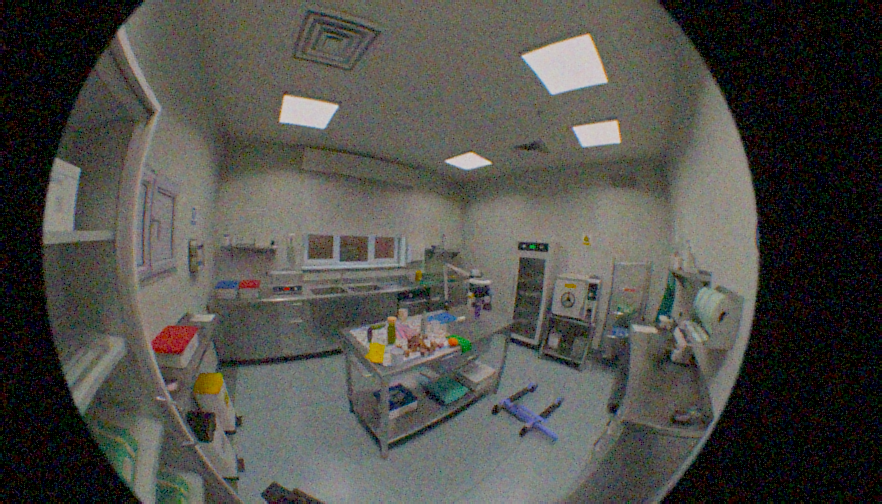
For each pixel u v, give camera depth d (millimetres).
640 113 882
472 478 931
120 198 189
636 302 1799
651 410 325
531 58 936
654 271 1573
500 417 1568
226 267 2378
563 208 2880
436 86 1558
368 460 1142
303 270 3023
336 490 815
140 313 258
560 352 2371
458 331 1693
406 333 1624
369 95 1731
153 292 726
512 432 1336
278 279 2477
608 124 1294
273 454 991
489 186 4141
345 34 934
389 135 2629
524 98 1484
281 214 2788
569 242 2817
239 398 1494
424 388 1856
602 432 907
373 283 3595
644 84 548
